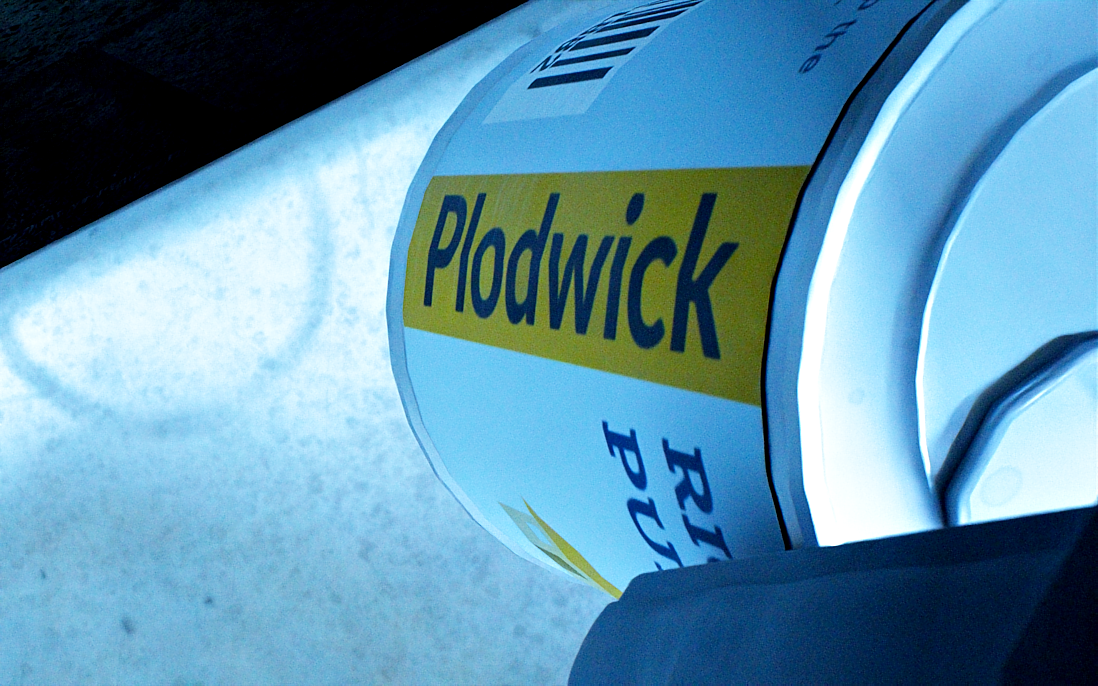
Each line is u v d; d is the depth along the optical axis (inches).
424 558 16.67
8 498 17.43
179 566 17.13
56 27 22.39
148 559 17.19
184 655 17.17
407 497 16.66
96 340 17.16
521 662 16.55
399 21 30.80
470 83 16.38
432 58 16.64
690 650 5.34
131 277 17.06
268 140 17.00
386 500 16.70
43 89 24.82
